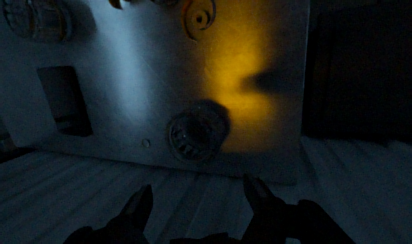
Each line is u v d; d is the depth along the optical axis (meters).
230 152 0.400
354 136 0.605
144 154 0.510
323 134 0.647
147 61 0.402
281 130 0.341
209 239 0.081
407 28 0.413
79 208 0.409
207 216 0.326
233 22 0.310
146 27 0.375
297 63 0.294
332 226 0.080
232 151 0.397
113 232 0.088
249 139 0.372
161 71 0.397
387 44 0.434
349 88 0.492
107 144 0.559
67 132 0.591
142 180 0.492
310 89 0.540
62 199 0.448
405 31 0.416
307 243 0.092
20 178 0.566
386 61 0.445
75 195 0.459
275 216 0.089
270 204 0.099
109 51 0.433
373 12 0.432
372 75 0.464
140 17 0.373
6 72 0.641
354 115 0.508
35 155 0.764
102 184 0.485
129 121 0.488
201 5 0.320
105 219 0.369
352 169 0.433
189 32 0.344
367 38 0.444
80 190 0.479
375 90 0.472
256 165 0.386
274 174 0.377
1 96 0.715
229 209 0.360
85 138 0.593
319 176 0.402
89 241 0.087
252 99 0.342
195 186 0.443
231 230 0.313
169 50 0.373
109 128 0.530
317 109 0.547
